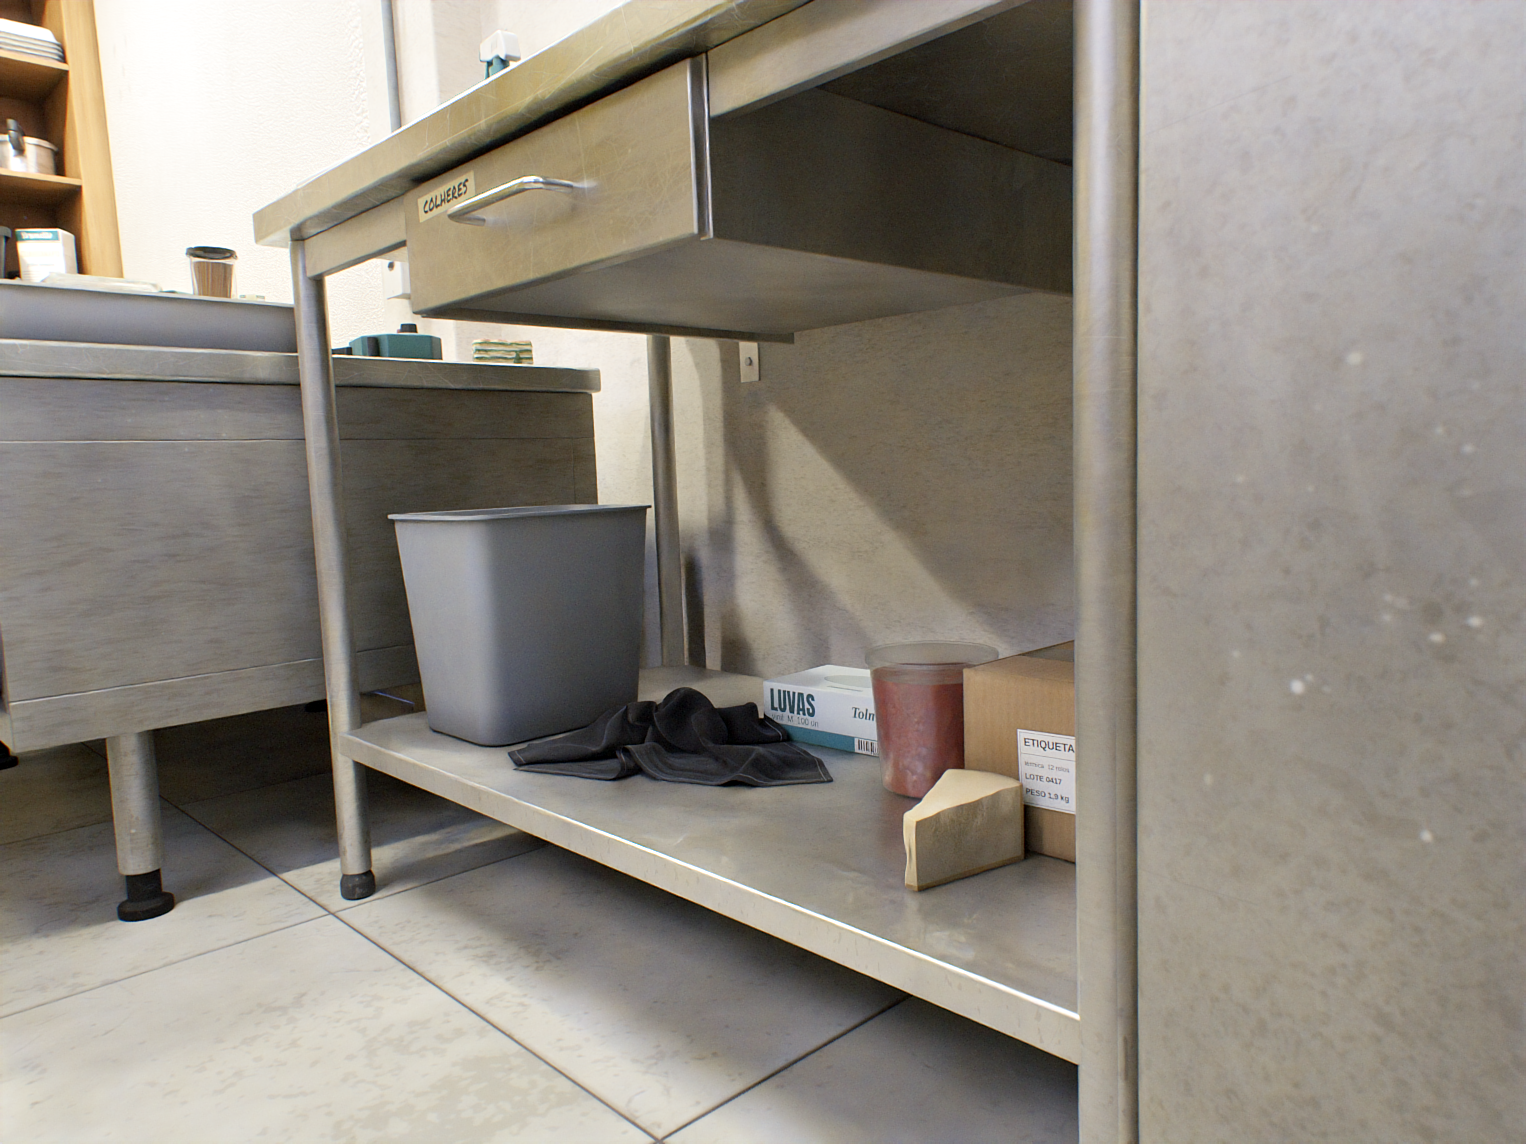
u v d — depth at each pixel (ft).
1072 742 2.662
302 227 3.998
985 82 2.720
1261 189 1.181
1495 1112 1.110
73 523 4.056
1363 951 1.185
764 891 2.594
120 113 12.418
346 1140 2.873
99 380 4.090
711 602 5.667
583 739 3.973
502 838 5.200
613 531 4.296
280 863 4.980
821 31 2.195
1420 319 1.084
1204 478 1.258
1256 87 1.175
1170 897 1.342
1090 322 1.796
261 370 4.445
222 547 4.415
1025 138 3.206
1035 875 2.635
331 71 8.327
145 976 3.887
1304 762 1.209
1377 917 1.170
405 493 4.938
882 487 4.734
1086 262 1.792
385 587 4.897
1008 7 1.923
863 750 3.779
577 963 3.844
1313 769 1.202
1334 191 1.129
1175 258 1.257
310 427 4.292
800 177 2.683
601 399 6.201
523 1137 2.852
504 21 6.526
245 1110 3.031
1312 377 1.162
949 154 3.088
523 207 2.992
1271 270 1.181
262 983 3.792
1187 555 1.282
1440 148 1.058
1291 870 1.231
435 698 4.293
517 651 4.057
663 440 5.487
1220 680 1.268
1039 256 3.432
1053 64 2.616
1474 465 1.063
